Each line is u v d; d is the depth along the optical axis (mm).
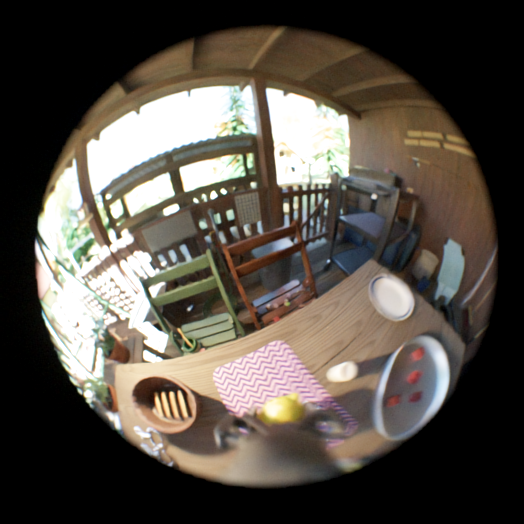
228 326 621
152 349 470
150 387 126
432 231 779
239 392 181
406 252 969
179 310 1137
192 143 715
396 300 287
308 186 1340
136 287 926
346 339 255
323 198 1509
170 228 886
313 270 1506
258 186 1192
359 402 110
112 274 699
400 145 691
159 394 125
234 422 68
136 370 159
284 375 212
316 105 973
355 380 161
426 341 121
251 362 245
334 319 310
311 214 1545
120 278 760
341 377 144
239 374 219
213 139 764
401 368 123
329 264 1413
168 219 844
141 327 710
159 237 868
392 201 505
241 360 250
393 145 792
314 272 1477
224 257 1220
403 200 1100
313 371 210
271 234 633
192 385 182
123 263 750
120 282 784
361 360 196
